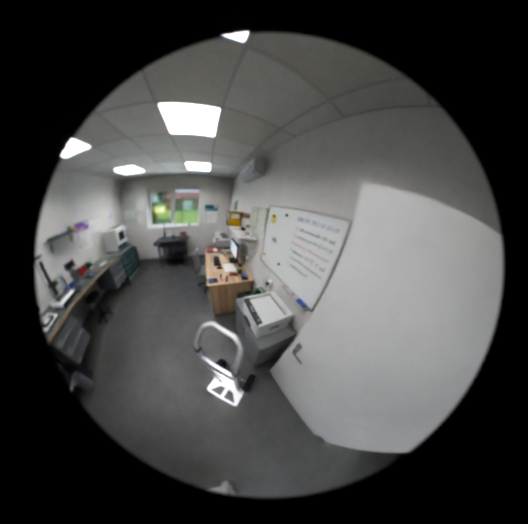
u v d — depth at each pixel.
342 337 0.420
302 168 0.805
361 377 0.283
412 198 0.154
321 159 0.622
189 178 2.328
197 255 2.189
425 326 0.127
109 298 1.018
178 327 1.402
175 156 1.081
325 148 0.557
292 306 1.116
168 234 2.773
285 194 1.061
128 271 1.669
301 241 0.940
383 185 0.340
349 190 0.525
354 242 0.379
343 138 0.409
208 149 1.092
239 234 1.712
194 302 1.990
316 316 0.569
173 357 0.957
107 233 1.018
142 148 0.510
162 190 2.110
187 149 0.966
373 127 0.213
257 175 1.401
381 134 0.204
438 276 0.112
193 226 3.121
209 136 0.761
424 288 0.153
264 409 0.691
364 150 0.342
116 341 0.591
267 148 1.105
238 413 0.600
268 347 0.884
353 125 0.301
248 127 0.667
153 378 0.569
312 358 0.575
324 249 0.753
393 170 0.260
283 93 0.236
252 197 1.787
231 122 0.570
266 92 0.236
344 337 0.411
